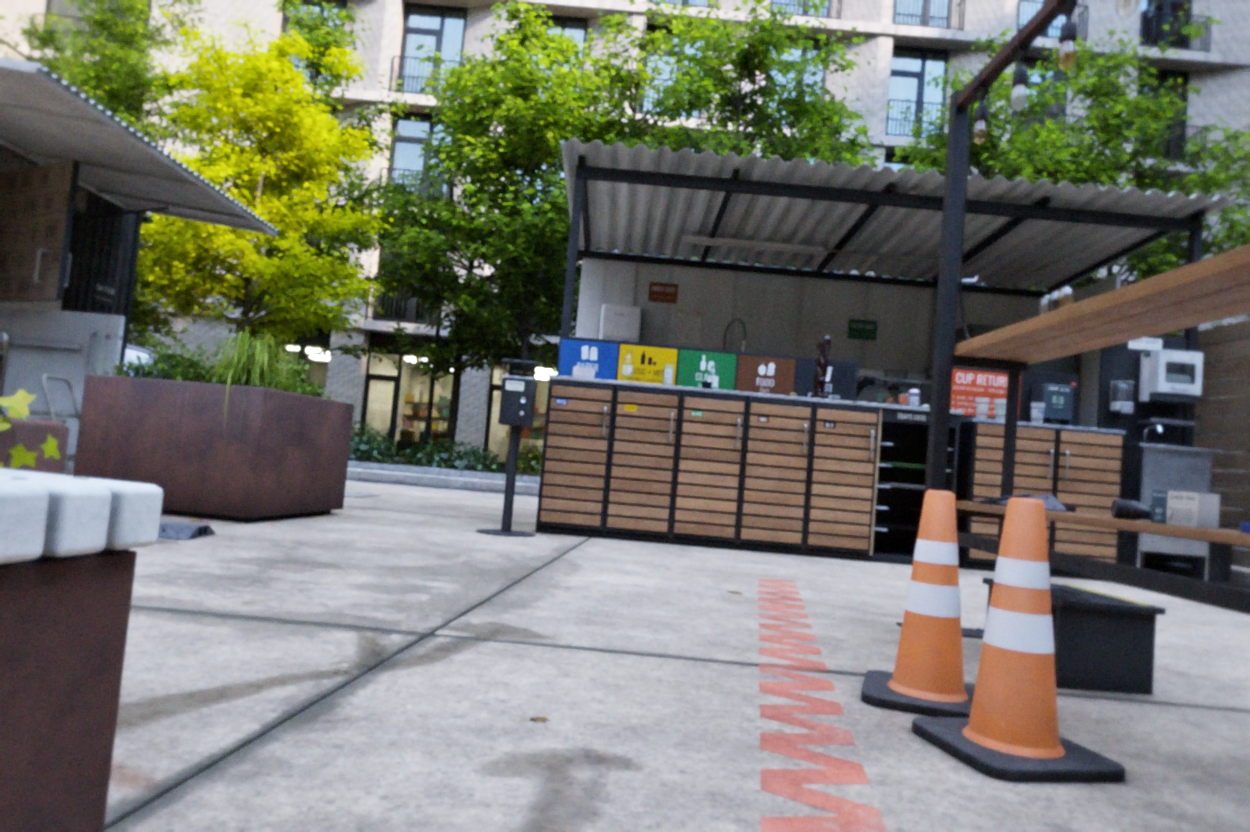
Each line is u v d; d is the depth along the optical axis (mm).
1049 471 4973
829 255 7128
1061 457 4978
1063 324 2101
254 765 1136
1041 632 1442
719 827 1067
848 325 7483
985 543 2310
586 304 7479
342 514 5007
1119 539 5260
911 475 5518
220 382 4590
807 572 4071
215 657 1652
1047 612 1455
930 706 1676
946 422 2715
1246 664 2584
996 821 1166
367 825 988
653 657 1981
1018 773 1330
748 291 7495
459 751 1255
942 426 2714
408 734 1310
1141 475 5099
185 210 6898
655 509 4884
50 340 5485
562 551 4055
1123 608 2025
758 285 7499
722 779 1235
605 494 4900
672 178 5656
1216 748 1626
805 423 4920
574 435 4912
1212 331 5851
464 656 1833
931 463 2710
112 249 7035
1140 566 5352
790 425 4919
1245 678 2358
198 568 2667
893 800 1211
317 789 1076
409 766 1180
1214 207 5615
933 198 5660
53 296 5023
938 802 1218
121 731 1217
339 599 2358
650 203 6436
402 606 2336
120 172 5897
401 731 1320
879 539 5492
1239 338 5590
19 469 1138
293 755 1183
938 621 1754
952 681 1737
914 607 1786
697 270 7503
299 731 1281
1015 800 1253
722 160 5550
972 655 2346
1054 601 2046
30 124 5202
